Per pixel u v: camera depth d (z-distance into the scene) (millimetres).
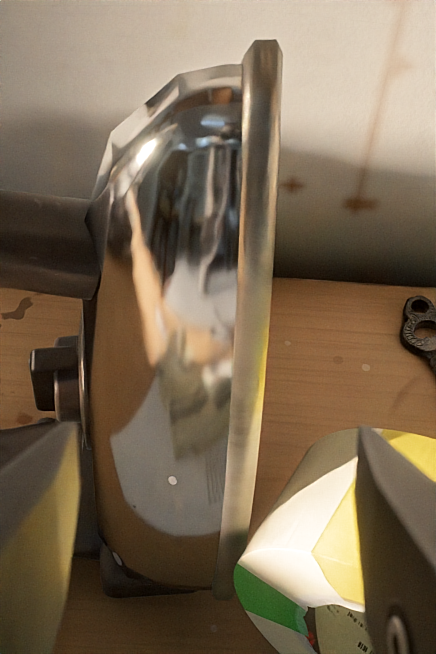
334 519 308
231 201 257
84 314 300
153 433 308
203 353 285
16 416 446
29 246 276
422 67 413
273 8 393
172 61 416
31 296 481
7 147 462
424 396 461
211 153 251
